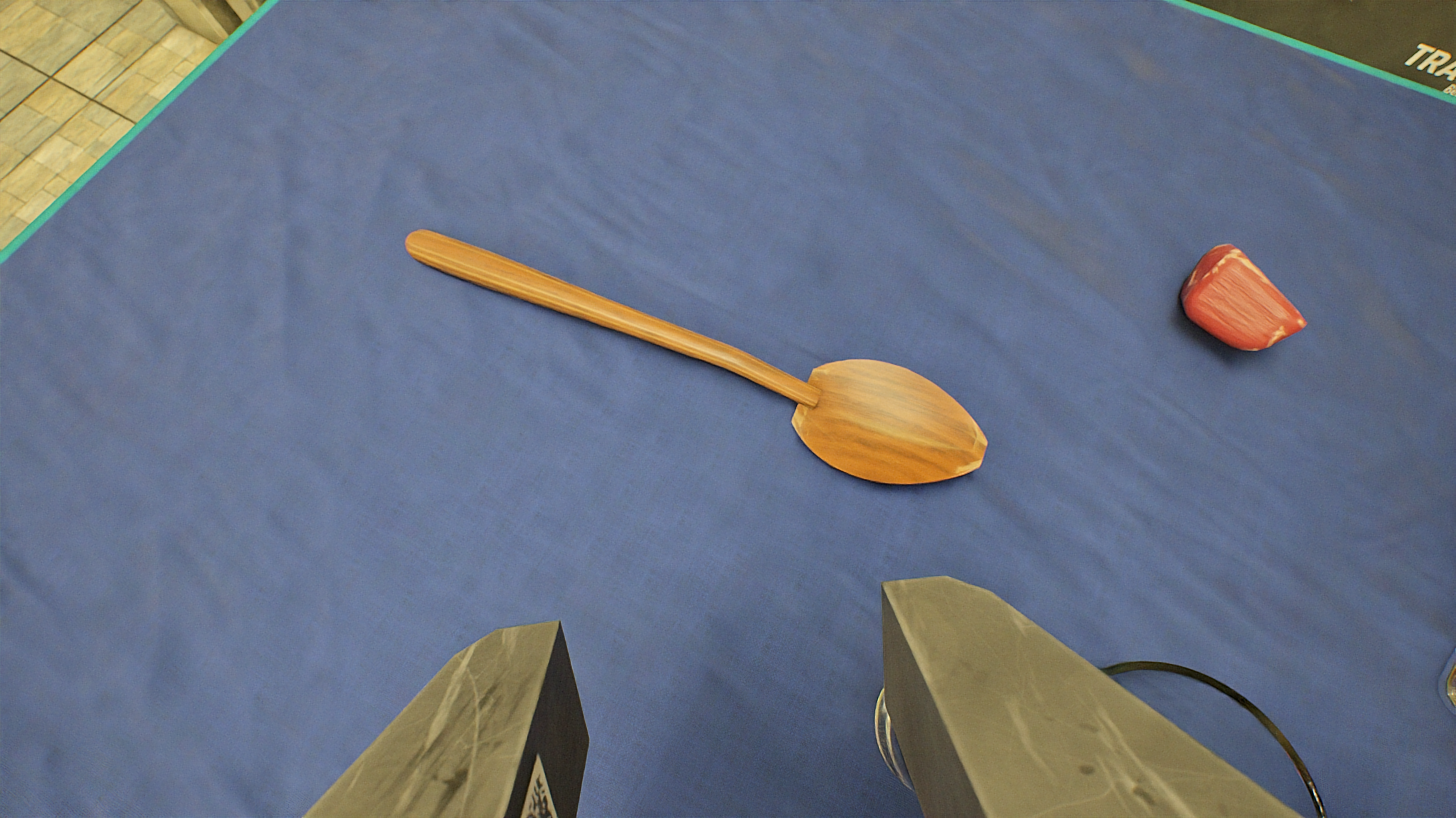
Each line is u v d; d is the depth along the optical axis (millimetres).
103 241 313
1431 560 264
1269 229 316
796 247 312
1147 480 275
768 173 327
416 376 290
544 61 351
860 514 270
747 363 270
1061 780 68
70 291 304
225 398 286
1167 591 260
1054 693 79
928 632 90
